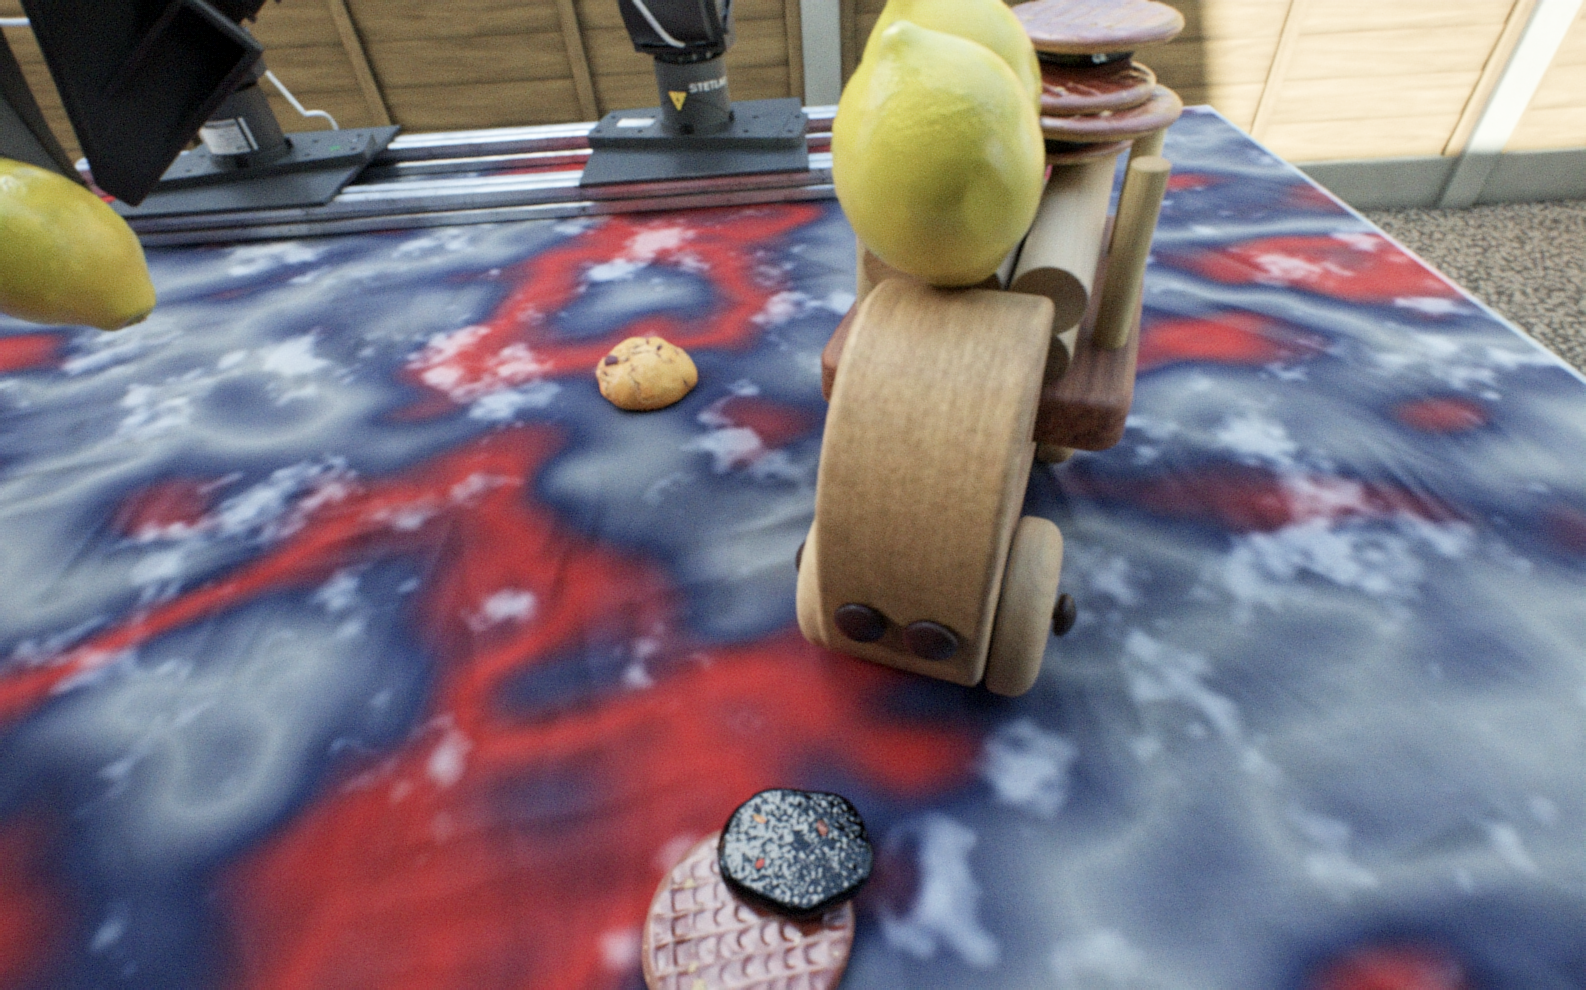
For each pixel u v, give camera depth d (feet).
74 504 1.428
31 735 1.068
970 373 0.709
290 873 0.911
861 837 0.854
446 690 1.088
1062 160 0.994
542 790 0.971
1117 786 0.937
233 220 2.234
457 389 1.642
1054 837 0.896
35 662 1.162
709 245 2.091
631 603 1.186
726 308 1.836
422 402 1.613
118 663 1.152
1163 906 0.837
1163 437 1.409
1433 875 0.846
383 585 1.240
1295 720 0.988
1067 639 1.097
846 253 2.015
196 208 2.159
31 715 1.092
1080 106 0.904
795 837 0.857
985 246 0.698
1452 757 0.942
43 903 0.900
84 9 0.830
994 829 0.907
